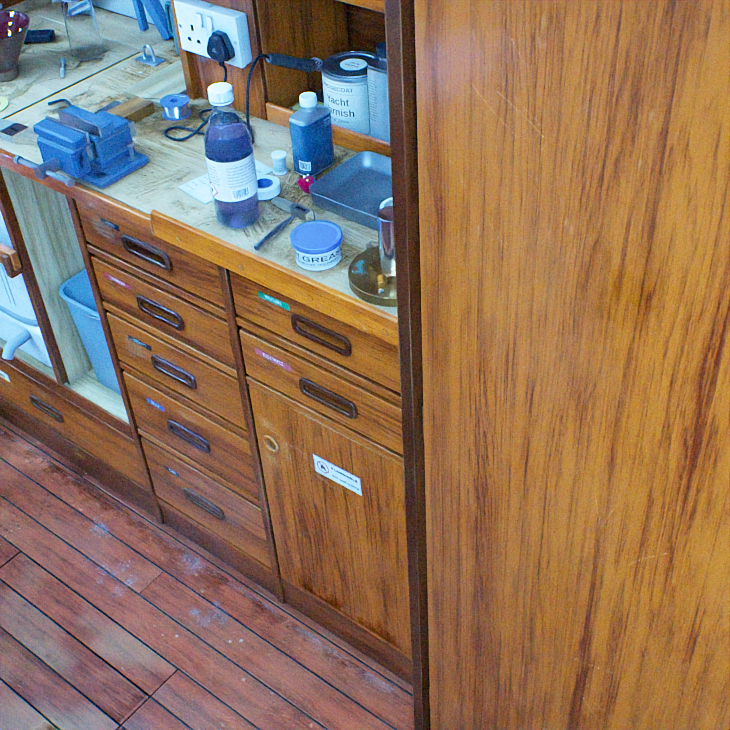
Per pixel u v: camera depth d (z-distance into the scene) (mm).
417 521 1502
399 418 1508
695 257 767
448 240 1104
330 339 1522
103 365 2168
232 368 1739
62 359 2202
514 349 1063
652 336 848
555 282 948
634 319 862
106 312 1921
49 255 2067
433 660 1688
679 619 972
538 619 1258
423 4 974
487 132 957
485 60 917
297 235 1471
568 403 1007
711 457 838
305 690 1975
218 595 2154
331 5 1839
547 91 853
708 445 836
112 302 1876
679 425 860
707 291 769
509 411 1124
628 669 1099
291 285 1453
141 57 2040
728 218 722
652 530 957
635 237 821
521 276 998
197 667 2025
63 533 2302
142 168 1715
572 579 1138
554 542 1143
